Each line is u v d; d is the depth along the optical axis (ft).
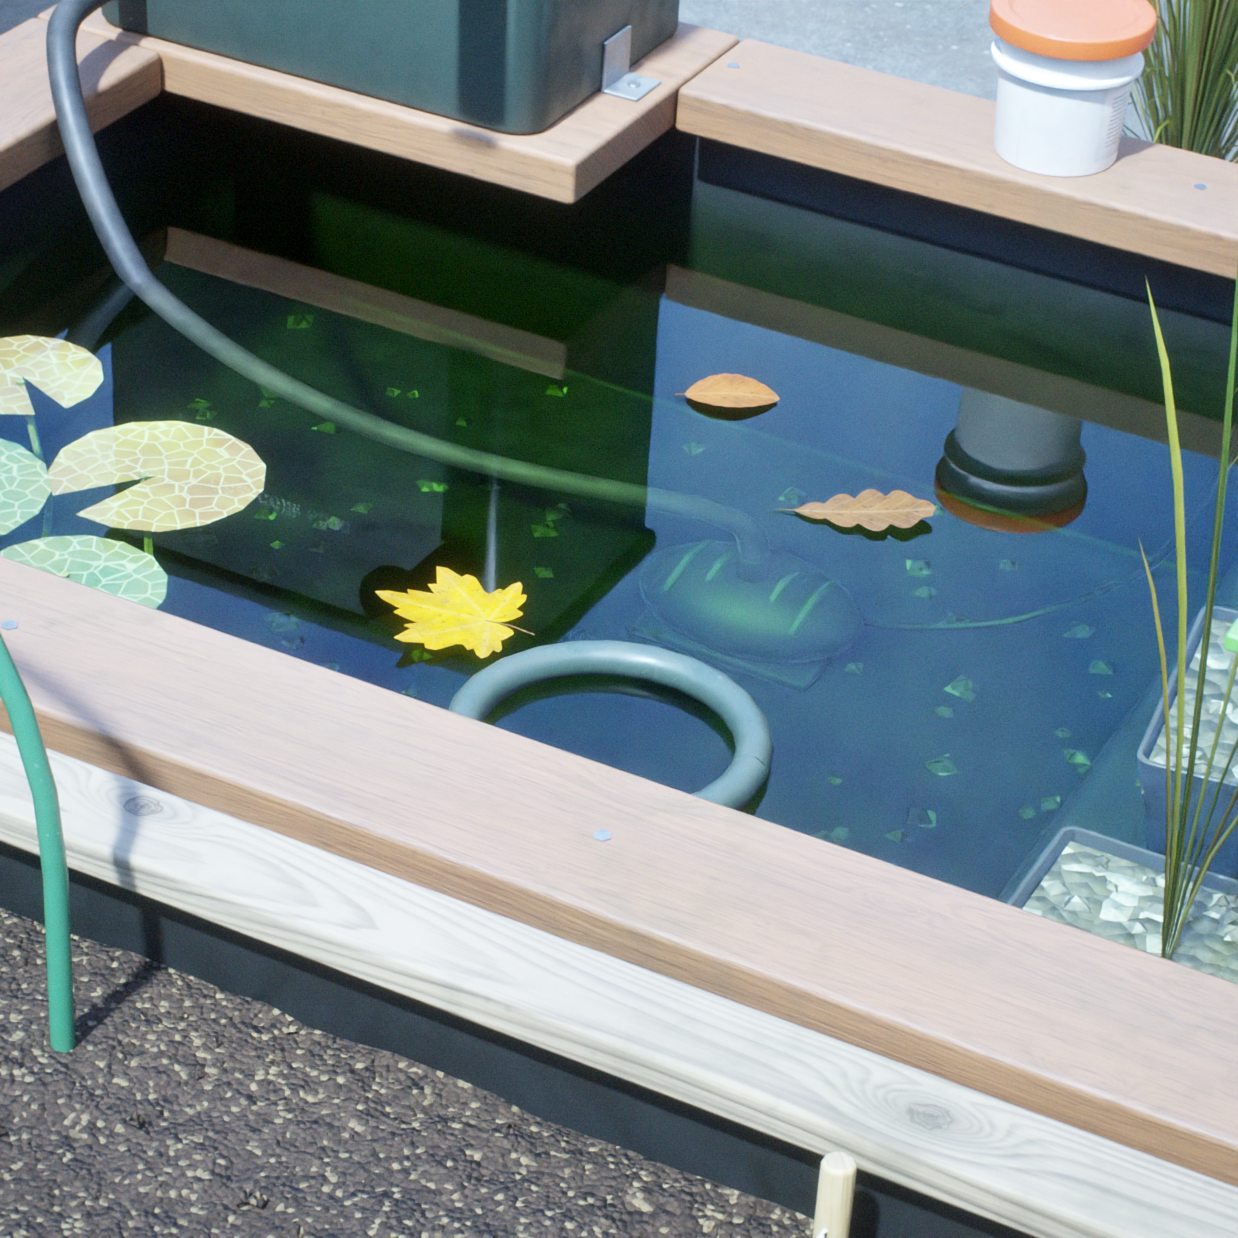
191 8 8.395
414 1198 5.289
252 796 5.926
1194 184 8.113
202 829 5.637
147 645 6.258
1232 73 10.276
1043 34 7.894
